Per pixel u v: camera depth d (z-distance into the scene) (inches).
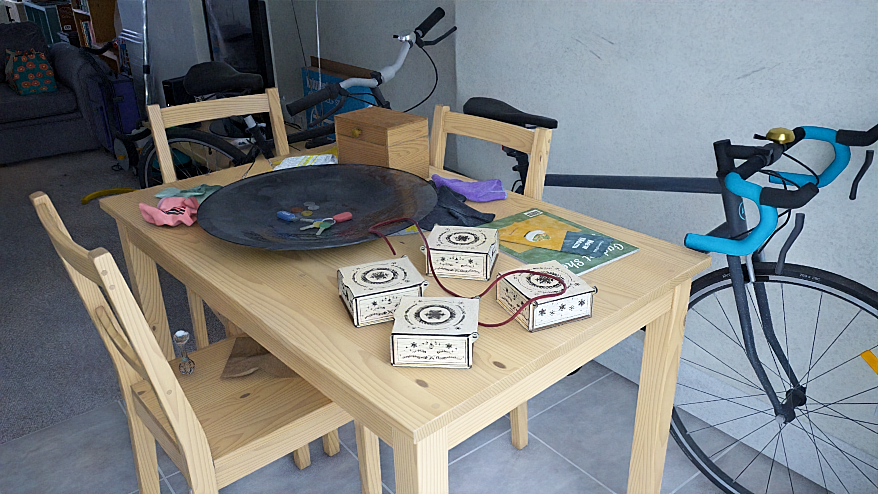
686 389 80.29
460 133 71.14
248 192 60.00
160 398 45.18
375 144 65.69
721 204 70.97
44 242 131.03
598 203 84.13
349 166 64.85
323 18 140.97
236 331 70.26
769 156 53.02
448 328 39.02
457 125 71.26
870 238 60.45
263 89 113.91
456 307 41.17
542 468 73.15
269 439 52.17
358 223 55.77
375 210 57.91
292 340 42.32
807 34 59.96
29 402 85.66
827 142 61.10
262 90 113.89
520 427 74.43
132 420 59.37
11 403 85.56
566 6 79.78
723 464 73.07
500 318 44.15
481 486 70.99
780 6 61.09
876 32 55.78
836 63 58.76
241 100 81.17
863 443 66.02
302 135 90.89
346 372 39.10
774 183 62.91
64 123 180.94
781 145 55.05
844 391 66.10
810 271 54.93
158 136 76.01
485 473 72.67
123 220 61.74
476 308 41.01
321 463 74.61
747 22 63.78
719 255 72.79
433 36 114.68
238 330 70.35
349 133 67.95
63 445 78.24
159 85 180.25
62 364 93.17
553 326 42.97
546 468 73.14
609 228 56.92
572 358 44.70
